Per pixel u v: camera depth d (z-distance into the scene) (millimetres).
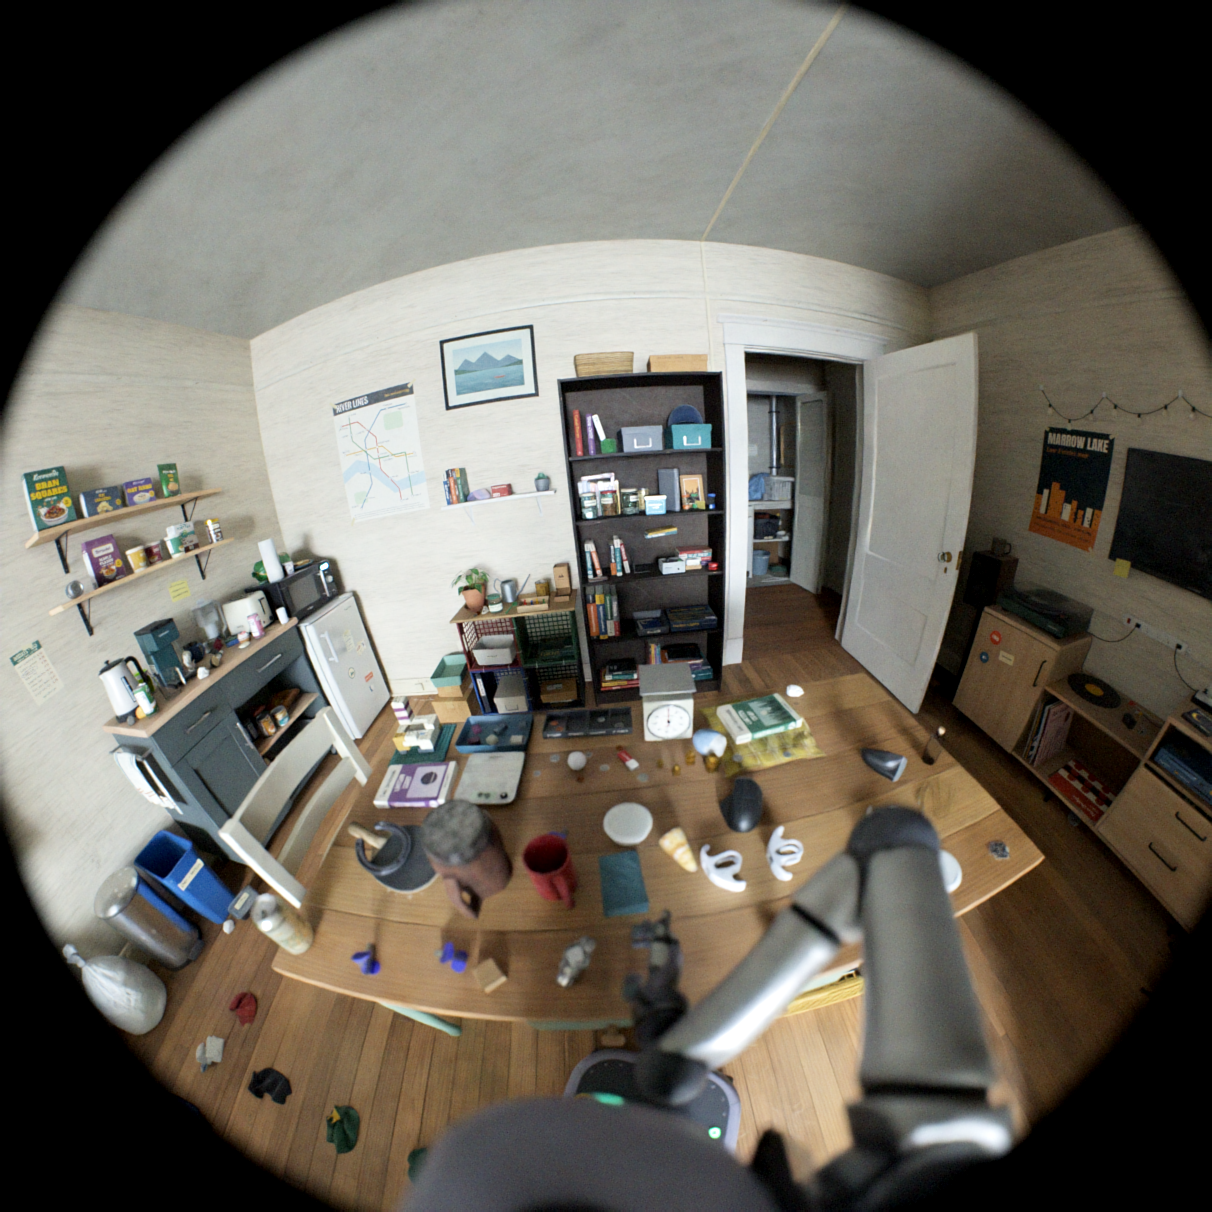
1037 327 975
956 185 626
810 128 600
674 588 2308
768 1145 82
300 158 454
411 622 2313
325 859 579
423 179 783
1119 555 851
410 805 730
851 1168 56
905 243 1162
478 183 892
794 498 3943
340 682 1873
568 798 764
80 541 614
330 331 1510
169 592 1107
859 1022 629
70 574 576
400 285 1471
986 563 1510
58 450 448
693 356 1547
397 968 407
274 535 1896
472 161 759
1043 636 1115
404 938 458
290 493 1873
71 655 575
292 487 1860
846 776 724
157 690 926
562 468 2014
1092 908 559
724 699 1044
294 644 1590
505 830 688
